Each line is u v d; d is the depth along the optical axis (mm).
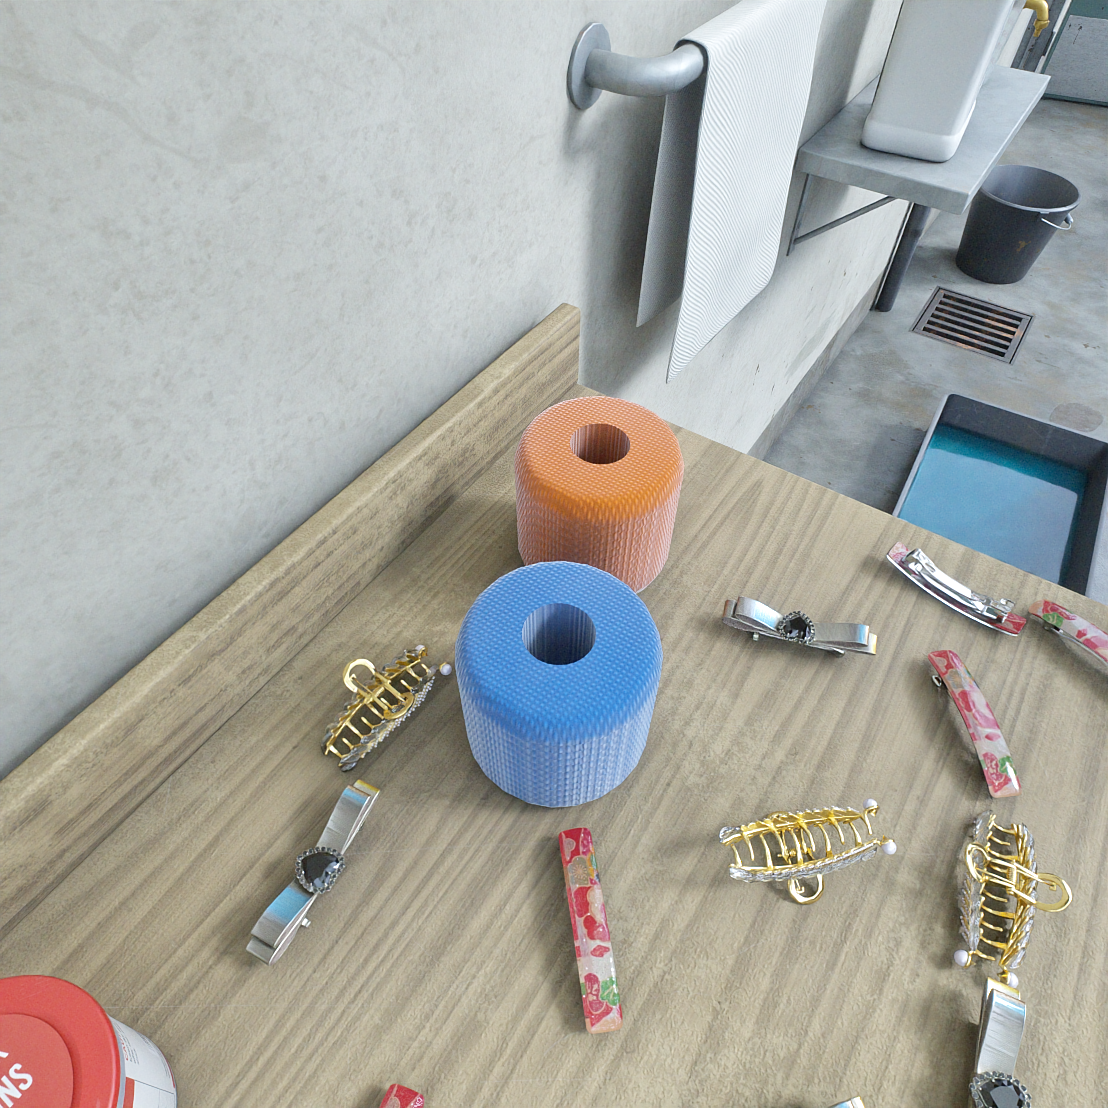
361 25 403
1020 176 2423
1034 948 420
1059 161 3011
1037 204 2438
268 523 510
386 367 542
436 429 564
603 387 882
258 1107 373
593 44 572
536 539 526
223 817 462
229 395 436
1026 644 545
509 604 425
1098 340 2266
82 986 405
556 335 647
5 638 385
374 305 504
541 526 511
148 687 428
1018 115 1173
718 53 592
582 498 479
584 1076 382
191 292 388
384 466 539
